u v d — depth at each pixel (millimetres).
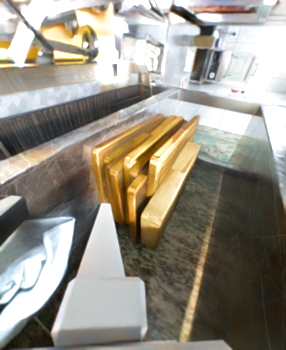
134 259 400
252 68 2230
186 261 404
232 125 1198
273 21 1142
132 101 549
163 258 406
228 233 291
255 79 2506
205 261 374
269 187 204
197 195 591
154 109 430
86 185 284
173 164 316
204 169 725
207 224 495
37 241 208
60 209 247
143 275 373
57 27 390
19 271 186
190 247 433
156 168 223
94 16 464
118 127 307
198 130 1079
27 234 196
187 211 530
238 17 1172
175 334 299
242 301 162
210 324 214
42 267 204
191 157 333
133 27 650
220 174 703
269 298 127
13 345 276
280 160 224
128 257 403
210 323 215
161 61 875
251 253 183
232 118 1329
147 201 276
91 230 59
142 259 401
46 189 210
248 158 364
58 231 226
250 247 191
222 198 474
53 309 316
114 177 251
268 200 193
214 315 213
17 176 170
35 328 294
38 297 207
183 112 1373
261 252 164
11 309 192
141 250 418
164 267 389
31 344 278
